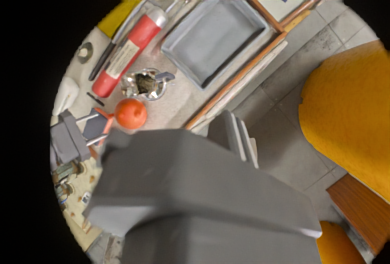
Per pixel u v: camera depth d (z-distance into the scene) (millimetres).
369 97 570
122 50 368
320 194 1579
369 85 575
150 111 468
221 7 378
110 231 53
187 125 453
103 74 386
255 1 354
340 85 780
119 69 392
